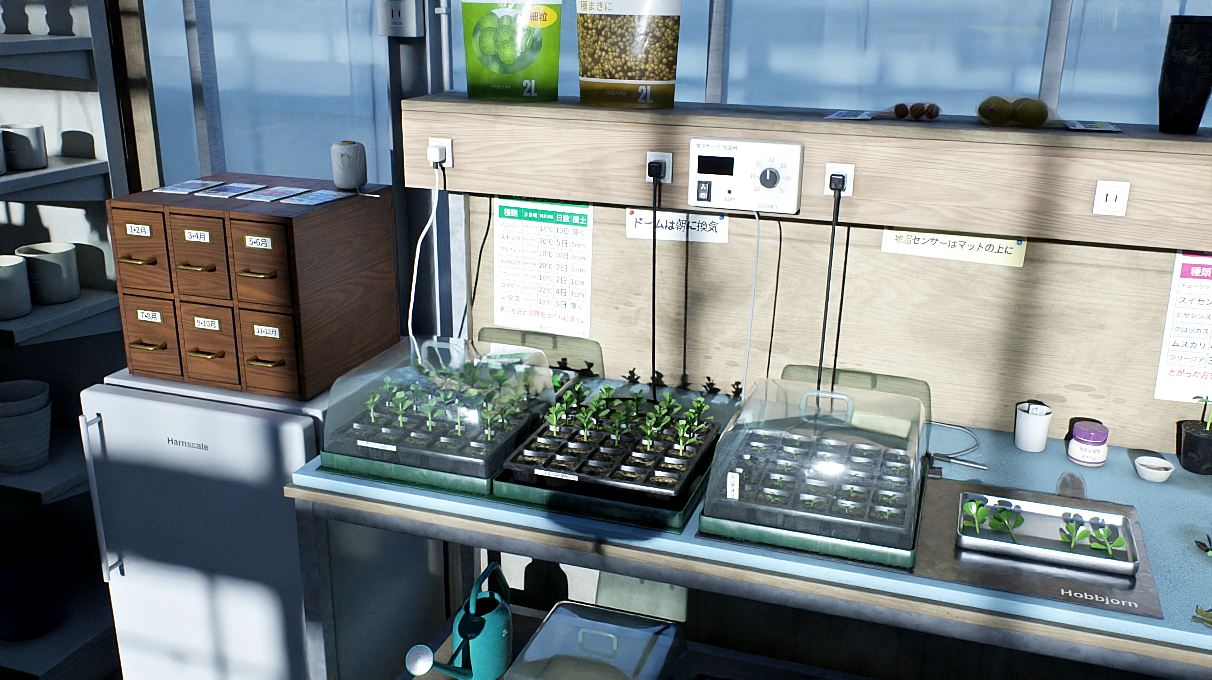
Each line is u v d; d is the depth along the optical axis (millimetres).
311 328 1935
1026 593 1439
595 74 1890
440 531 1700
